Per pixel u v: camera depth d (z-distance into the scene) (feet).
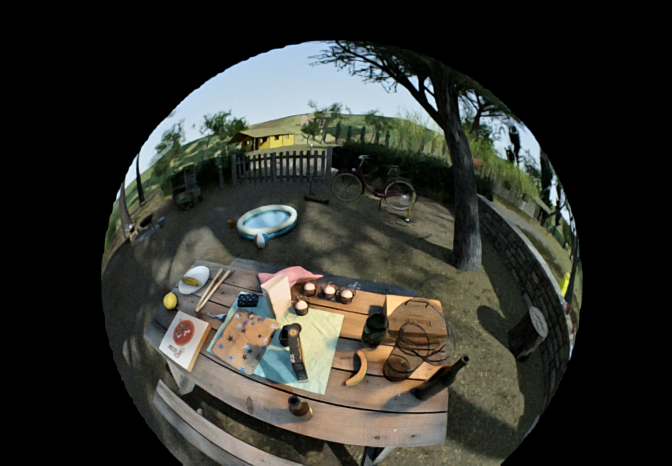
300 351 1.762
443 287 7.128
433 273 7.729
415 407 1.887
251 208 11.773
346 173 11.410
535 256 5.918
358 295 3.216
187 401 2.419
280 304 2.690
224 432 1.989
